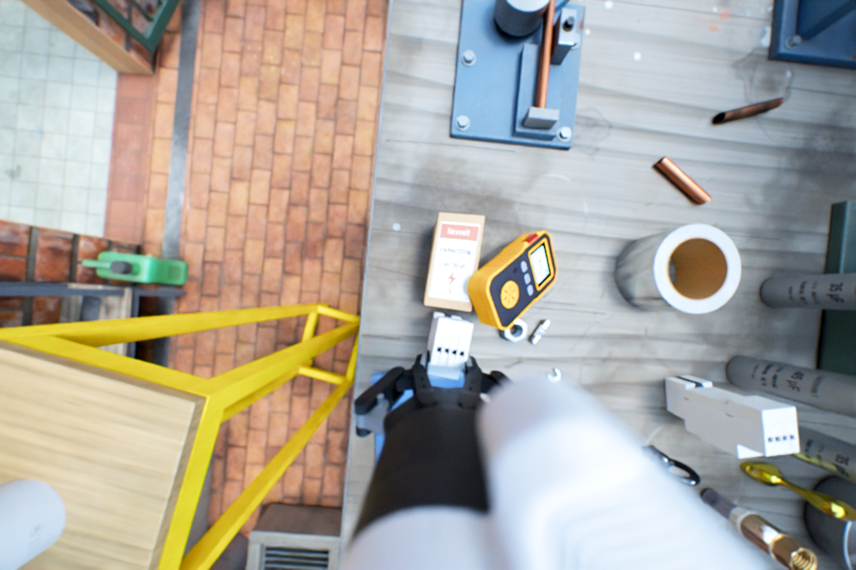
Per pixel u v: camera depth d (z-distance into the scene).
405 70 0.277
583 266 0.283
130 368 0.266
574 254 0.282
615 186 0.283
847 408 0.206
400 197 0.278
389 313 0.279
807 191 0.288
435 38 0.277
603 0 0.281
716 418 0.237
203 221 1.157
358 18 1.163
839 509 0.238
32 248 0.841
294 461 1.173
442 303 0.224
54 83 1.138
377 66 1.168
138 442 0.238
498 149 0.280
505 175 0.280
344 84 1.164
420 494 0.059
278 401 1.170
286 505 1.158
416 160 0.278
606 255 0.283
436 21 0.277
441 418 0.088
